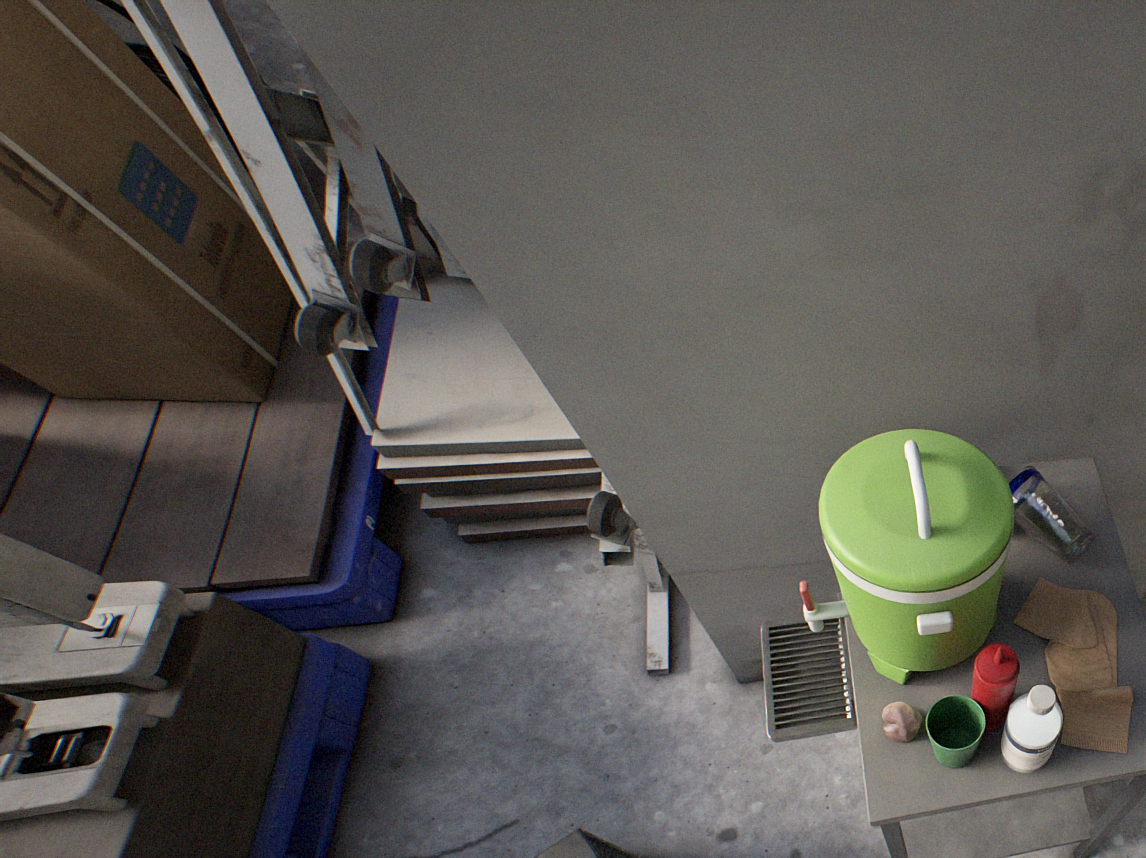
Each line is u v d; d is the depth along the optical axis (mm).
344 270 1321
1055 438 1254
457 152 721
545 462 1719
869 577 754
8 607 1163
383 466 1651
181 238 1688
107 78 1646
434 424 1670
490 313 1835
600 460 1079
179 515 1640
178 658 1363
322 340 1258
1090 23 730
